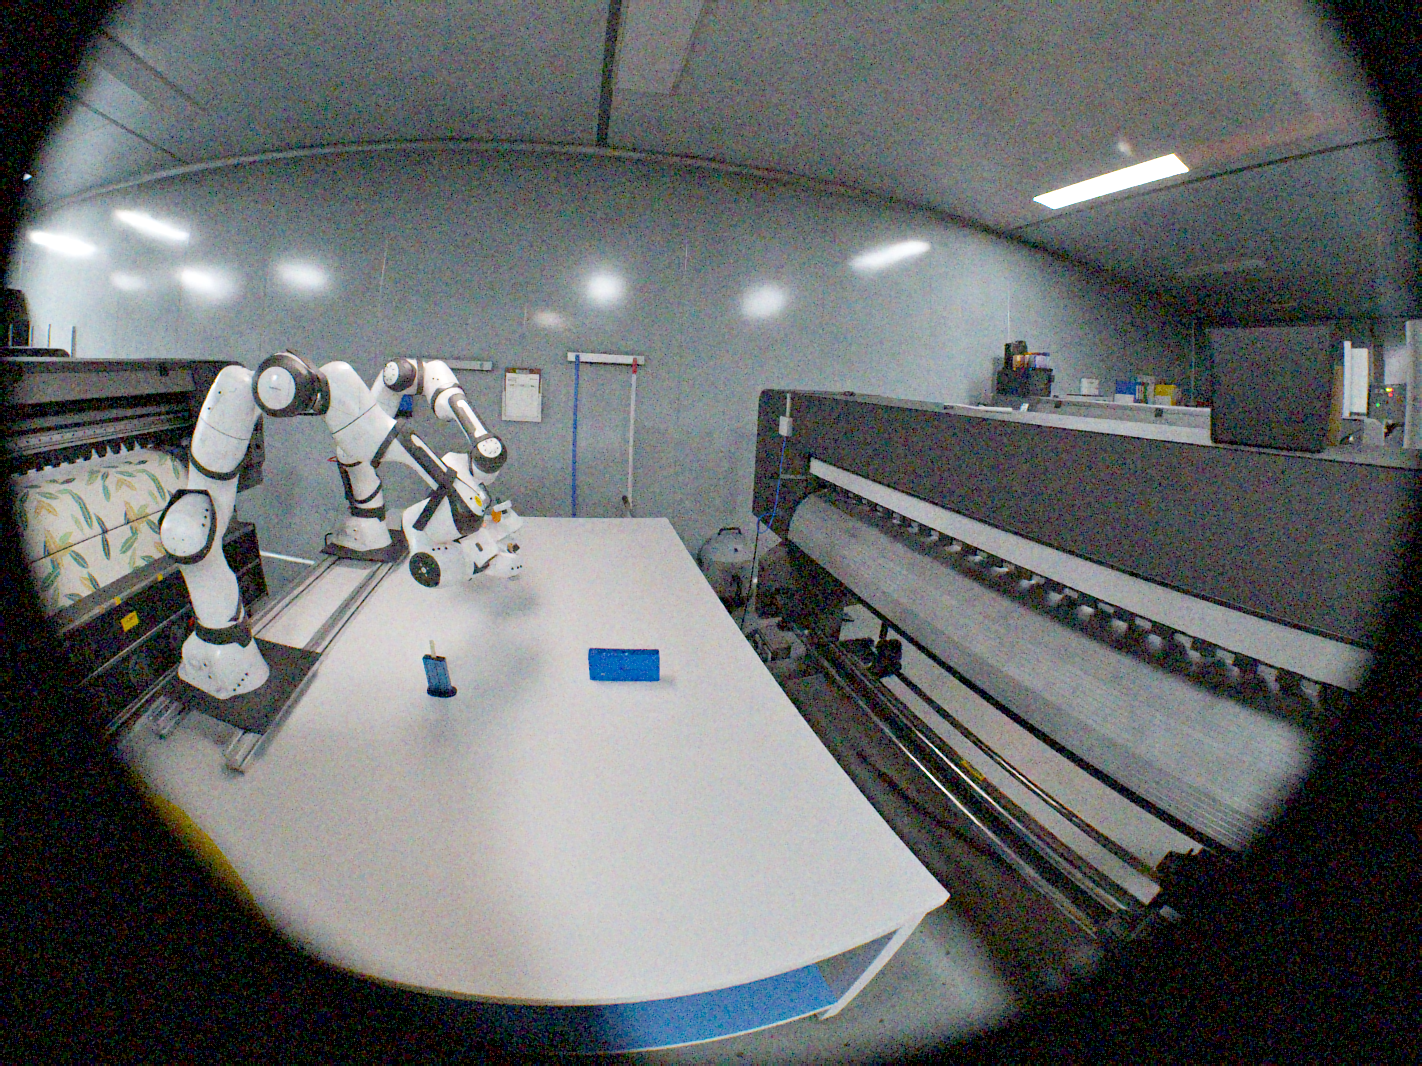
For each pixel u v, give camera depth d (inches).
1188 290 162.31
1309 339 10.77
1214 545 14.62
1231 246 98.31
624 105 87.65
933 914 23.34
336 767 16.44
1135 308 174.56
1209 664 14.85
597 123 95.22
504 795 19.49
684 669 37.33
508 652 36.20
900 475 44.37
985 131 82.89
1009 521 30.29
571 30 61.78
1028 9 44.96
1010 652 27.74
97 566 17.68
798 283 123.00
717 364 117.42
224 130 63.56
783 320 121.97
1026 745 48.41
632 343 111.74
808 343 123.98
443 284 99.13
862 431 51.80
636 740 27.21
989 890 24.45
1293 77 26.04
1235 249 99.17
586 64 72.09
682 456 115.40
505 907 11.20
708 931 11.68
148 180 65.52
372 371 94.45
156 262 70.01
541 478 106.25
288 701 19.60
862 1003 13.52
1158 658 18.02
